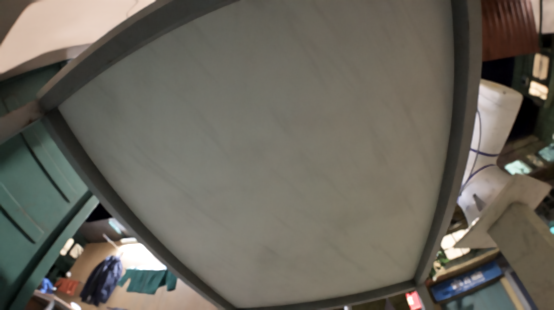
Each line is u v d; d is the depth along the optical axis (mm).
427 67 270
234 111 318
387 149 349
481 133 413
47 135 386
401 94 295
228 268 568
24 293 236
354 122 324
